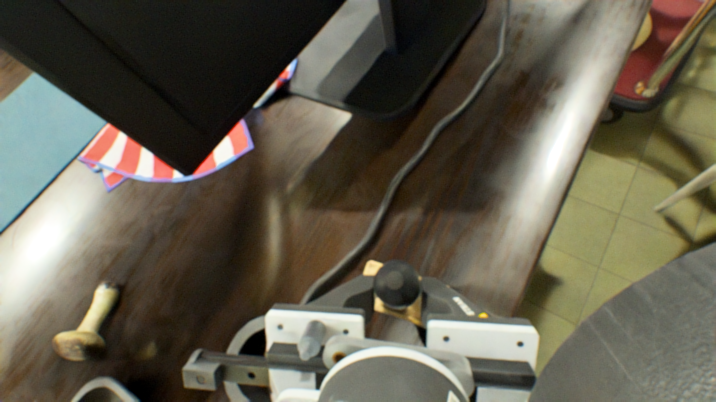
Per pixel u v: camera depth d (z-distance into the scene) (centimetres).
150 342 27.3
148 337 27.5
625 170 119.2
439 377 11.3
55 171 36.9
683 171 115.4
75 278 31.2
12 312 31.0
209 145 25.0
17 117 42.0
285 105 34.7
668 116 124.0
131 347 27.5
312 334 13.9
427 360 11.8
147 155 34.6
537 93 29.7
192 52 19.7
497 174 27.4
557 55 30.8
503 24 32.7
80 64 16.5
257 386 27.0
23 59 15.0
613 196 116.5
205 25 19.6
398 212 27.7
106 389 25.0
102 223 33.2
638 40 109.8
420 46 32.8
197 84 20.9
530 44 31.9
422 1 30.6
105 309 28.0
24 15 14.2
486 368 13.6
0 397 27.9
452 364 12.3
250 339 26.5
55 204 35.4
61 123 39.9
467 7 33.7
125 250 31.4
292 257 27.9
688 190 96.6
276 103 35.1
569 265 110.5
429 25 33.7
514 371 13.5
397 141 30.4
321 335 14.2
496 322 14.5
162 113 21.0
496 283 24.1
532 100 29.5
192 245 30.2
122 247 31.6
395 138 30.6
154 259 30.4
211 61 21.0
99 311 27.7
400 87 31.3
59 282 31.4
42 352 28.8
